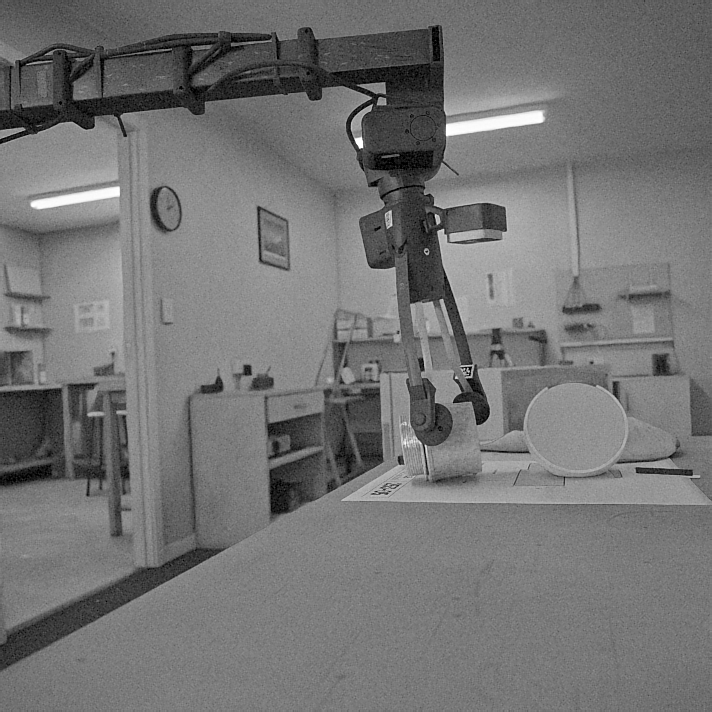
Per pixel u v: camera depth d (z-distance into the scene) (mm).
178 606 324
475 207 579
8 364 5856
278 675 245
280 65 544
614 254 4961
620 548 387
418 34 545
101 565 3068
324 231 5370
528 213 5153
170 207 3221
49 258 6568
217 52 561
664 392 4474
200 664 257
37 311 6535
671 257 4839
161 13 2700
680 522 439
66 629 2276
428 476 675
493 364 3149
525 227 5160
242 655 264
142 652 270
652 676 228
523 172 5163
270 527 485
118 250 6313
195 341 3438
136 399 3012
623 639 261
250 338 4036
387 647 266
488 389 1585
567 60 3309
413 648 264
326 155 4662
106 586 2741
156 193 3112
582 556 376
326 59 553
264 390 3503
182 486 3257
